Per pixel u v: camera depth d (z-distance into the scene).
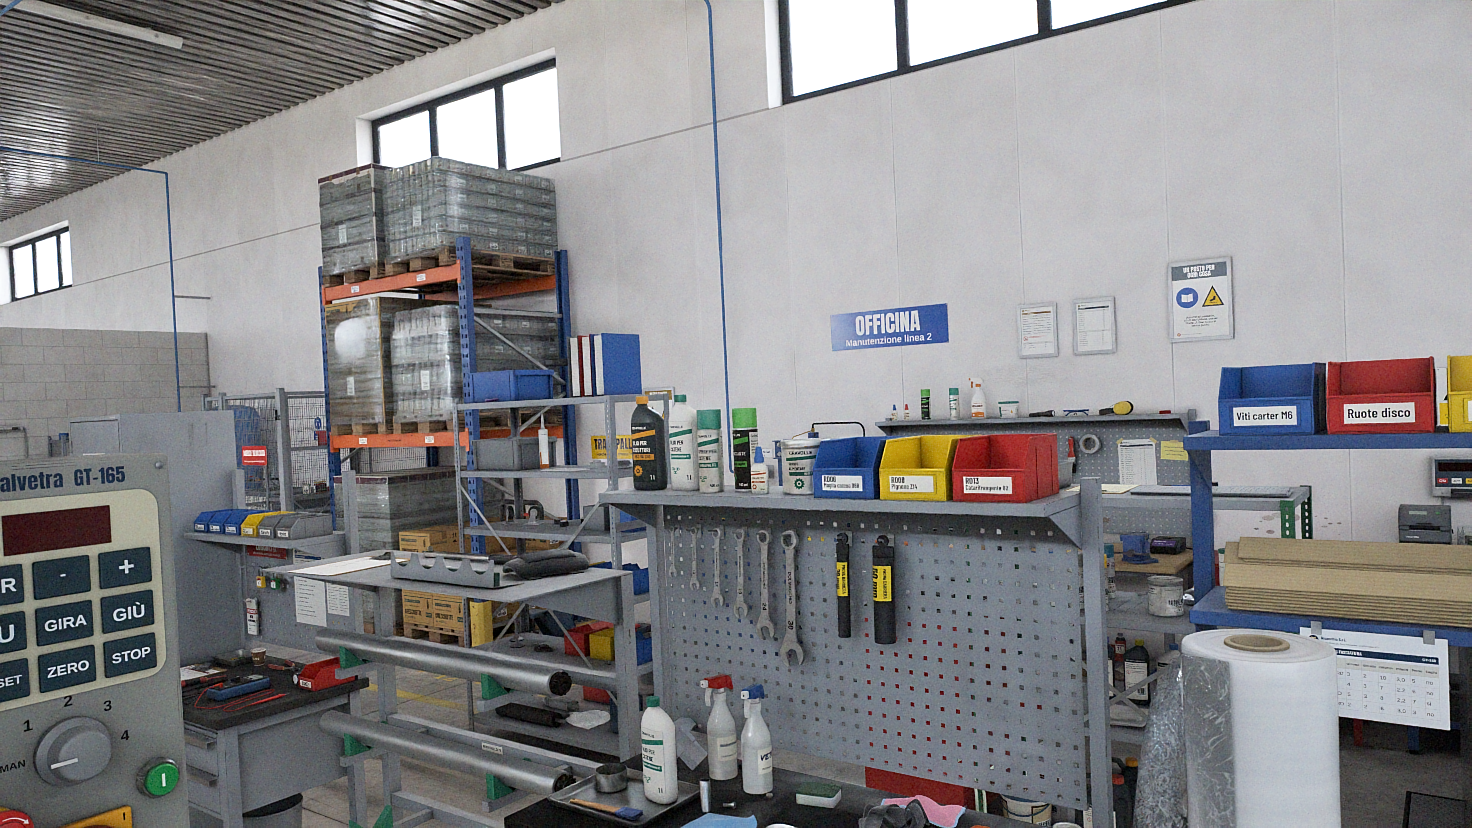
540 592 2.585
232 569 4.143
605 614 2.784
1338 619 1.701
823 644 2.464
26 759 0.690
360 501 8.456
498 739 3.210
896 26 6.917
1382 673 1.647
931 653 2.292
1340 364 1.862
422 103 10.019
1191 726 1.614
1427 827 3.976
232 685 3.478
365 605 8.478
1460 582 1.627
